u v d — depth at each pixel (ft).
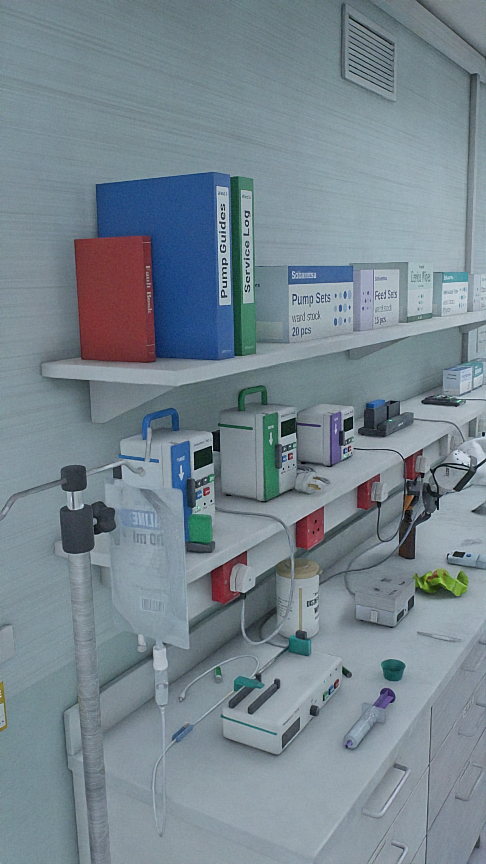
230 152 5.830
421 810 5.775
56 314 4.478
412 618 6.690
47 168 4.318
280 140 6.434
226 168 5.804
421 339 9.816
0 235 4.085
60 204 4.426
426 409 8.806
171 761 4.775
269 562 5.206
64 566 4.721
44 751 4.714
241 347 4.510
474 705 6.887
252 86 6.003
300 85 6.635
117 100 4.742
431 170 9.583
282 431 5.388
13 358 4.237
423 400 9.131
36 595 4.544
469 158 10.779
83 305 4.436
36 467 4.454
